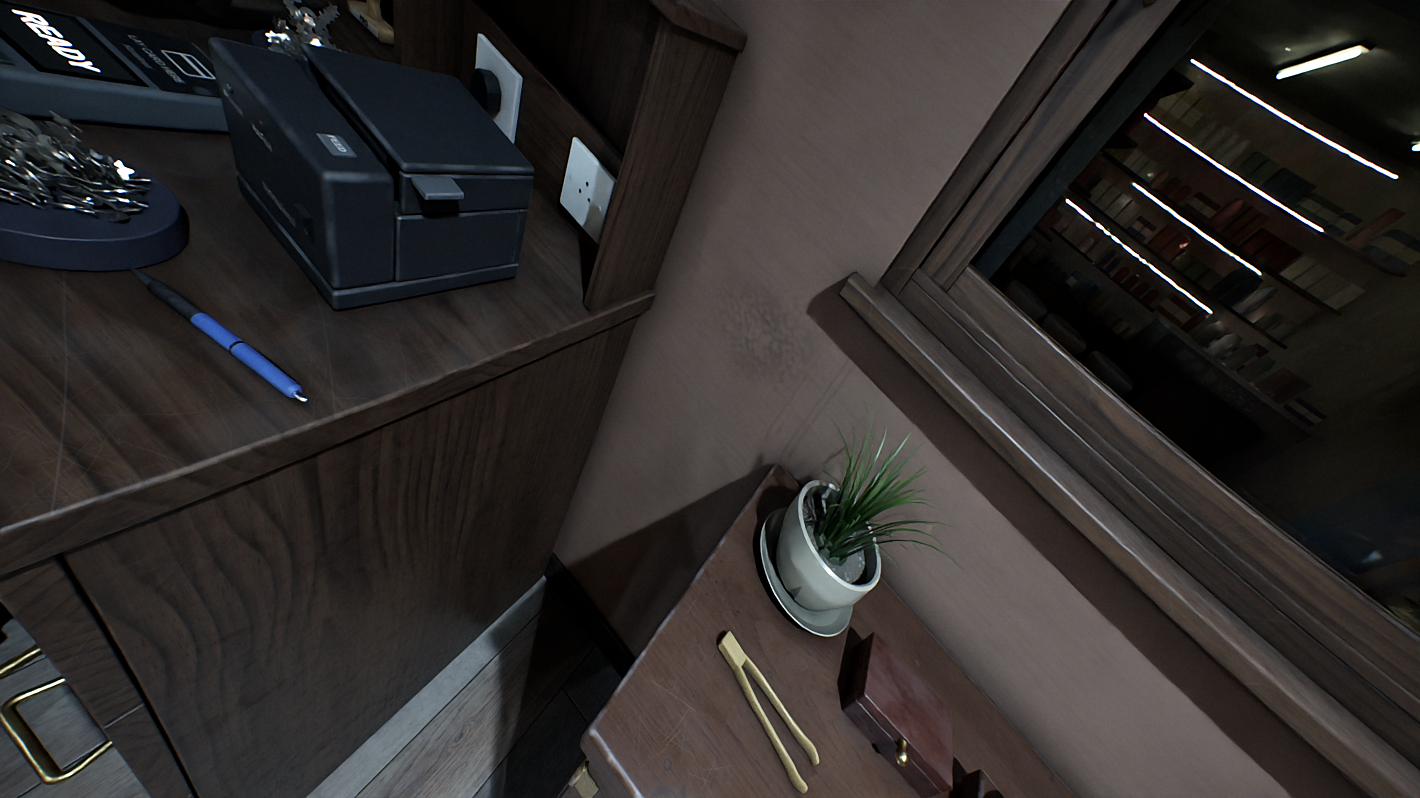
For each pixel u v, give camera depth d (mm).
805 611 560
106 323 355
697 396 768
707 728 430
